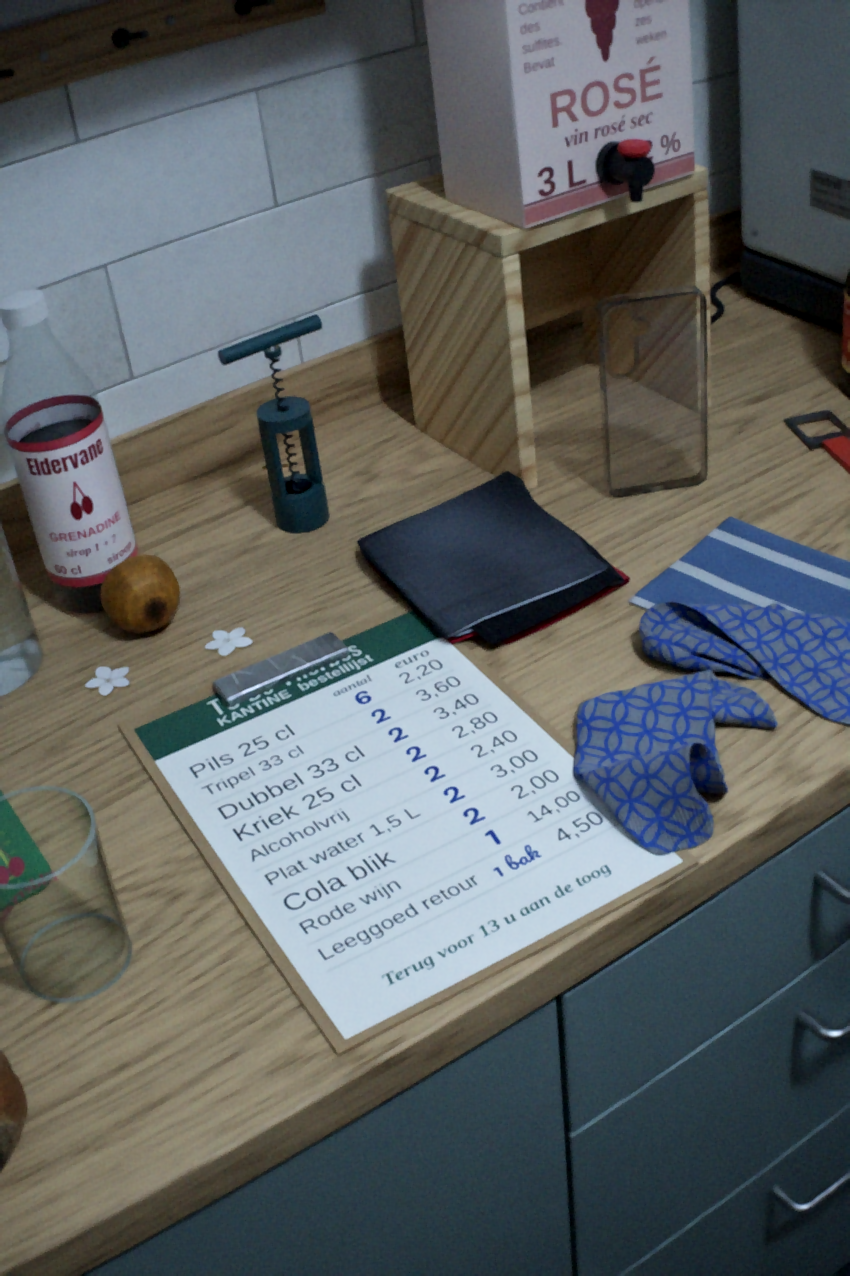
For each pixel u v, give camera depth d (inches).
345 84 42.63
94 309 41.60
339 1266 30.20
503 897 29.84
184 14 38.20
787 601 37.04
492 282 39.32
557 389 48.23
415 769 33.41
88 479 37.76
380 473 44.93
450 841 31.37
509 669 36.25
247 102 41.10
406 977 28.37
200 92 40.11
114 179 39.94
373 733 34.63
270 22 39.78
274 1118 26.06
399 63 43.31
